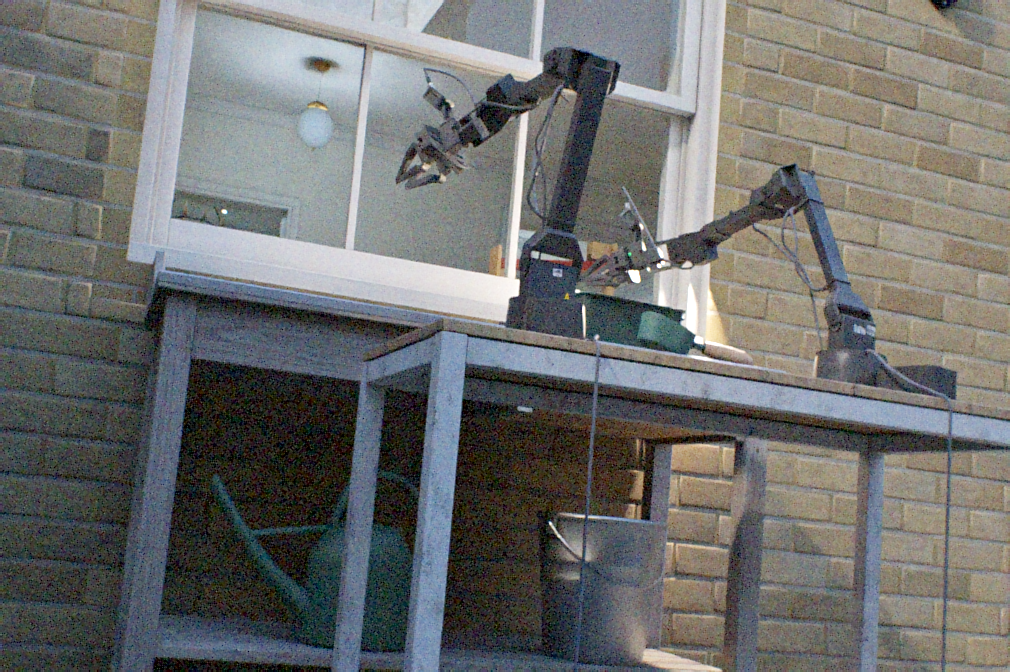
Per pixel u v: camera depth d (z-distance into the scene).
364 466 1.922
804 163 3.055
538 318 1.651
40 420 2.341
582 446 2.751
